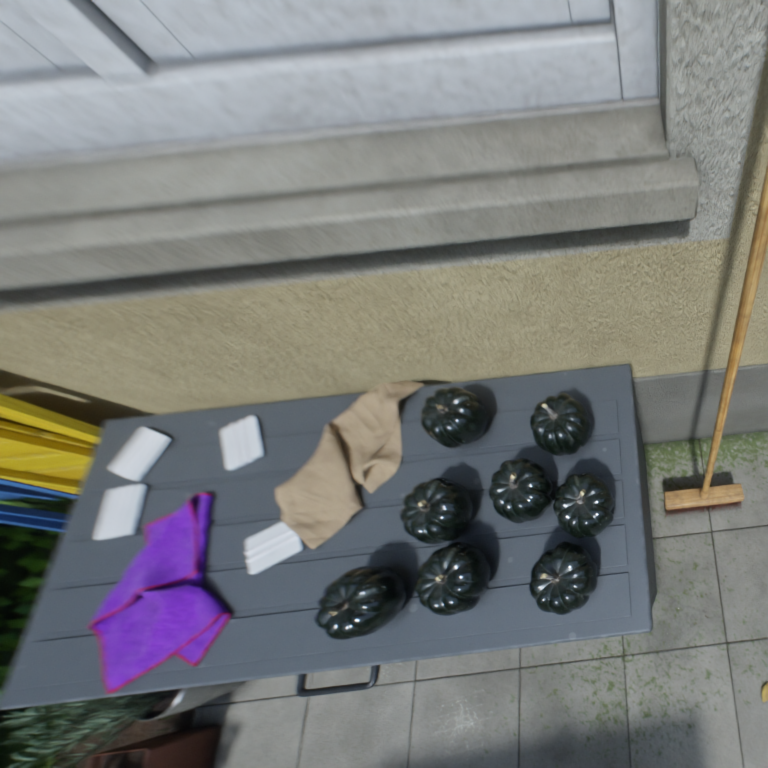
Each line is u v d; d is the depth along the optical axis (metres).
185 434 0.619
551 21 0.339
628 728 1.005
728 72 0.314
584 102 0.388
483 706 1.023
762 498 1.181
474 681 1.042
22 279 0.384
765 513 1.167
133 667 0.509
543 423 0.521
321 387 0.704
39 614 0.538
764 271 0.542
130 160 0.378
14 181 0.372
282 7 0.314
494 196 0.364
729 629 1.069
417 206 0.362
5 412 0.569
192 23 0.317
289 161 0.373
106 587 0.545
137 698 0.885
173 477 0.594
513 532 0.561
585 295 0.548
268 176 0.368
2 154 0.375
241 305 0.494
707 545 1.142
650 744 0.990
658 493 1.193
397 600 0.493
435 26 0.334
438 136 0.380
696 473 1.210
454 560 0.468
